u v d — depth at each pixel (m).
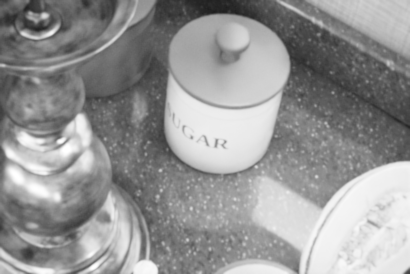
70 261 0.664
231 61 0.726
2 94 0.568
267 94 0.714
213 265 0.728
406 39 0.792
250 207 0.763
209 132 0.736
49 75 0.497
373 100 0.835
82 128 0.609
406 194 0.724
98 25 0.526
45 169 0.592
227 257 0.734
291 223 0.758
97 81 0.797
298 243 0.747
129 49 0.783
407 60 0.799
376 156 0.807
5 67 0.476
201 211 0.757
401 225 0.719
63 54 0.512
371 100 0.837
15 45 0.516
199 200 0.763
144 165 0.778
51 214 0.614
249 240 0.745
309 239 0.689
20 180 0.609
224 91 0.711
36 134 0.590
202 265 0.727
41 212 0.612
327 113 0.830
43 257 0.663
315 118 0.825
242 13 0.867
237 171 0.781
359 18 0.809
